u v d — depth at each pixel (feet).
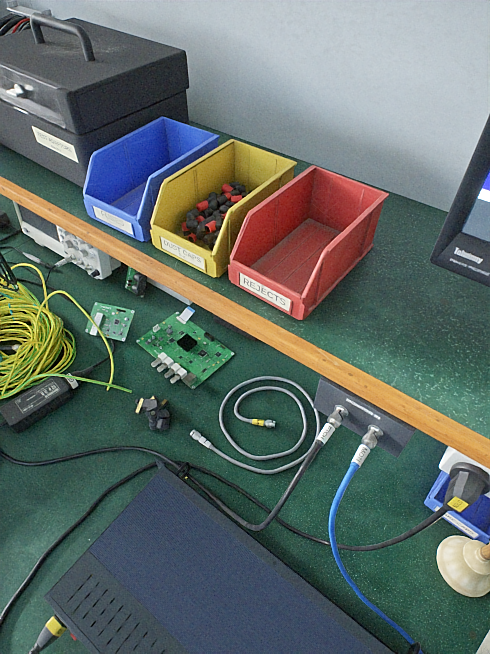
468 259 1.276
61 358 2.909
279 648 1.734
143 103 1.895
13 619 1.948
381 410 1.393
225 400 2.686
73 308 3.214
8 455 2.456
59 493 2.319
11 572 2.071
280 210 1.608
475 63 1.634
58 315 3.166
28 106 1.880
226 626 1.780
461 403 1.262
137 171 1.947
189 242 1.561
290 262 1.652
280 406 2.684
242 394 2.739
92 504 2.266
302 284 1.572
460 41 1.620
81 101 1.665
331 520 1.422
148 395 2.726
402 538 1.622
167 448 2.494
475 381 1.313
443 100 1.774
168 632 1.764
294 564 2.106
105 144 1.842
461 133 1.810
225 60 2.263
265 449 2.497
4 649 1.877
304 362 1.414
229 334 3.064
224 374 2.838
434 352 1.385
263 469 2.418
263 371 2.857
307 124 2.208
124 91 1.792
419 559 2.127
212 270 1.577
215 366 2.867
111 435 2.544
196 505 2.097
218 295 1.546
